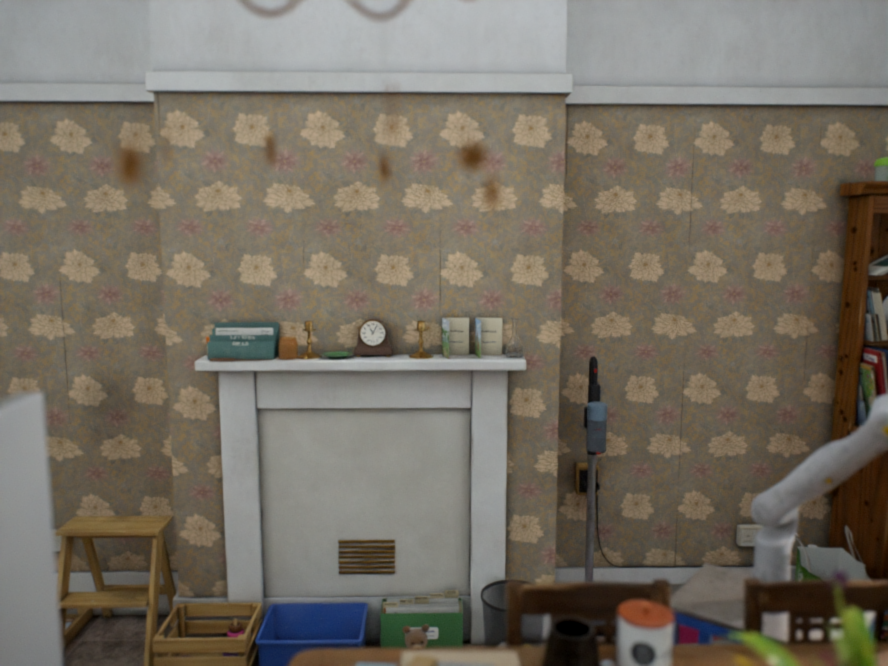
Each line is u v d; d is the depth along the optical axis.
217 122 2.896
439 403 3.026
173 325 2.999
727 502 3.412
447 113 2.909
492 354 3.009
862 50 3.153
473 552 3.105
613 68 3.142
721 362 3.322
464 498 3.112
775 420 3.364
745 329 3.304
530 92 2.886
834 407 3.326
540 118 2.919
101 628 3.291
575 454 3.366
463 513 3.120
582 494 3.331
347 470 3.085
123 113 3.124
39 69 3.095
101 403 3.290
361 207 2.951
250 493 3.050
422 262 2.986
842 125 3.192
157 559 3.046
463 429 3.071
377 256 2.979
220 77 2.851
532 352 3.045
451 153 2.930
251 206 2.942
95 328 3.244
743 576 2.316
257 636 2.887
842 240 3.260
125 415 3.299
